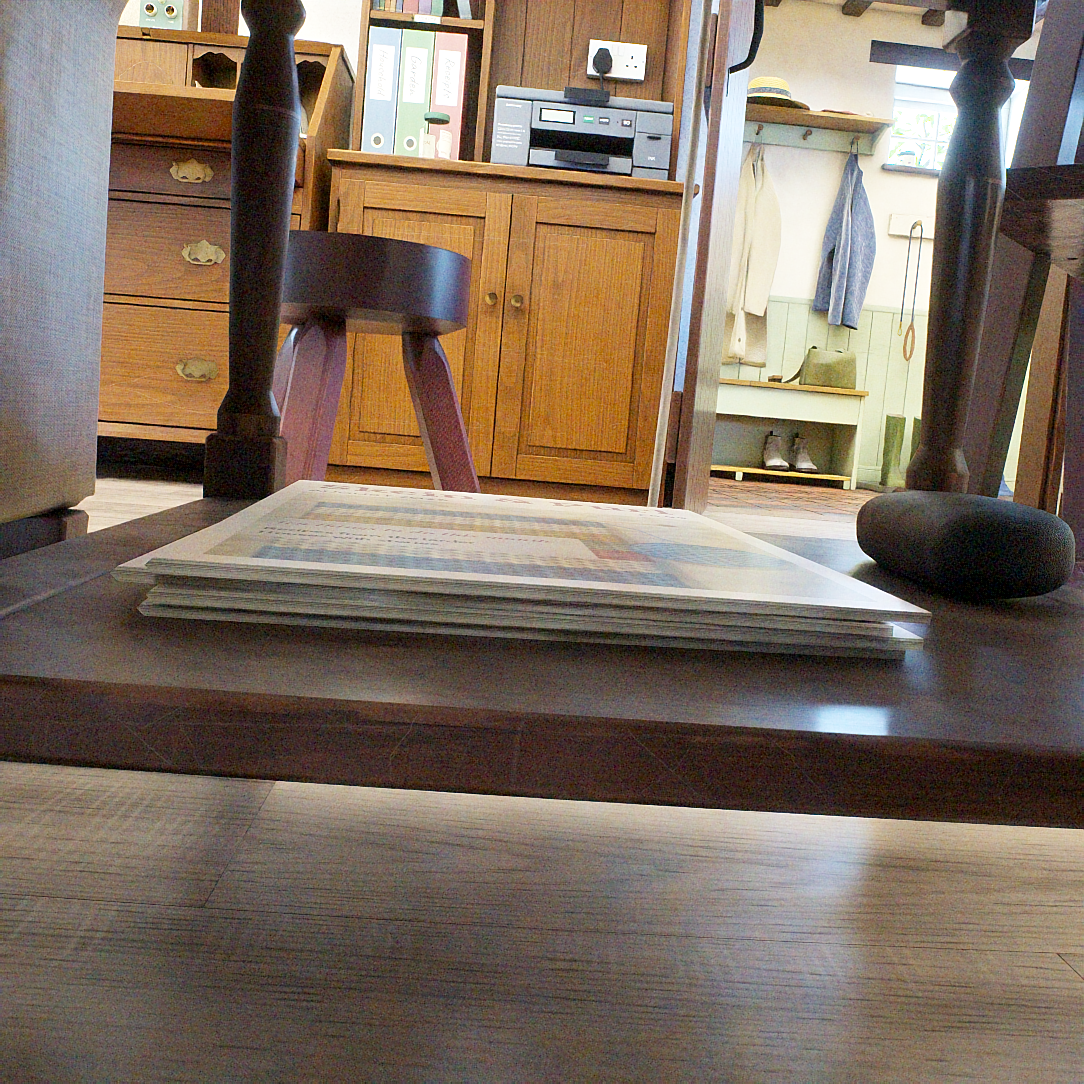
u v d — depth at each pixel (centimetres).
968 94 62.3
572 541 39.4
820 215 531.1
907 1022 41.8
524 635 29.5
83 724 21.5
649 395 247.2
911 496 51.5
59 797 57.2
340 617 28.9
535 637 29.6
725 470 507.3
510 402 245.9
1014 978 46.0
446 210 240.2
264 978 41.2
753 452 540.8
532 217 241.2
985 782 22.6
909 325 533.3
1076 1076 38.8
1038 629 38.4
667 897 51.5
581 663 27.1
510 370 245.0
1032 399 316.6
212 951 42.9
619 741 22.1
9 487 61.7
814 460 542.7
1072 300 125.7
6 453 61.0
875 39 522.2
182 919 45.3
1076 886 56.6
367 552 32.1
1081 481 132.5
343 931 45.5
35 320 63.4
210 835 54.2
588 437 248.0
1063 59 104.2
